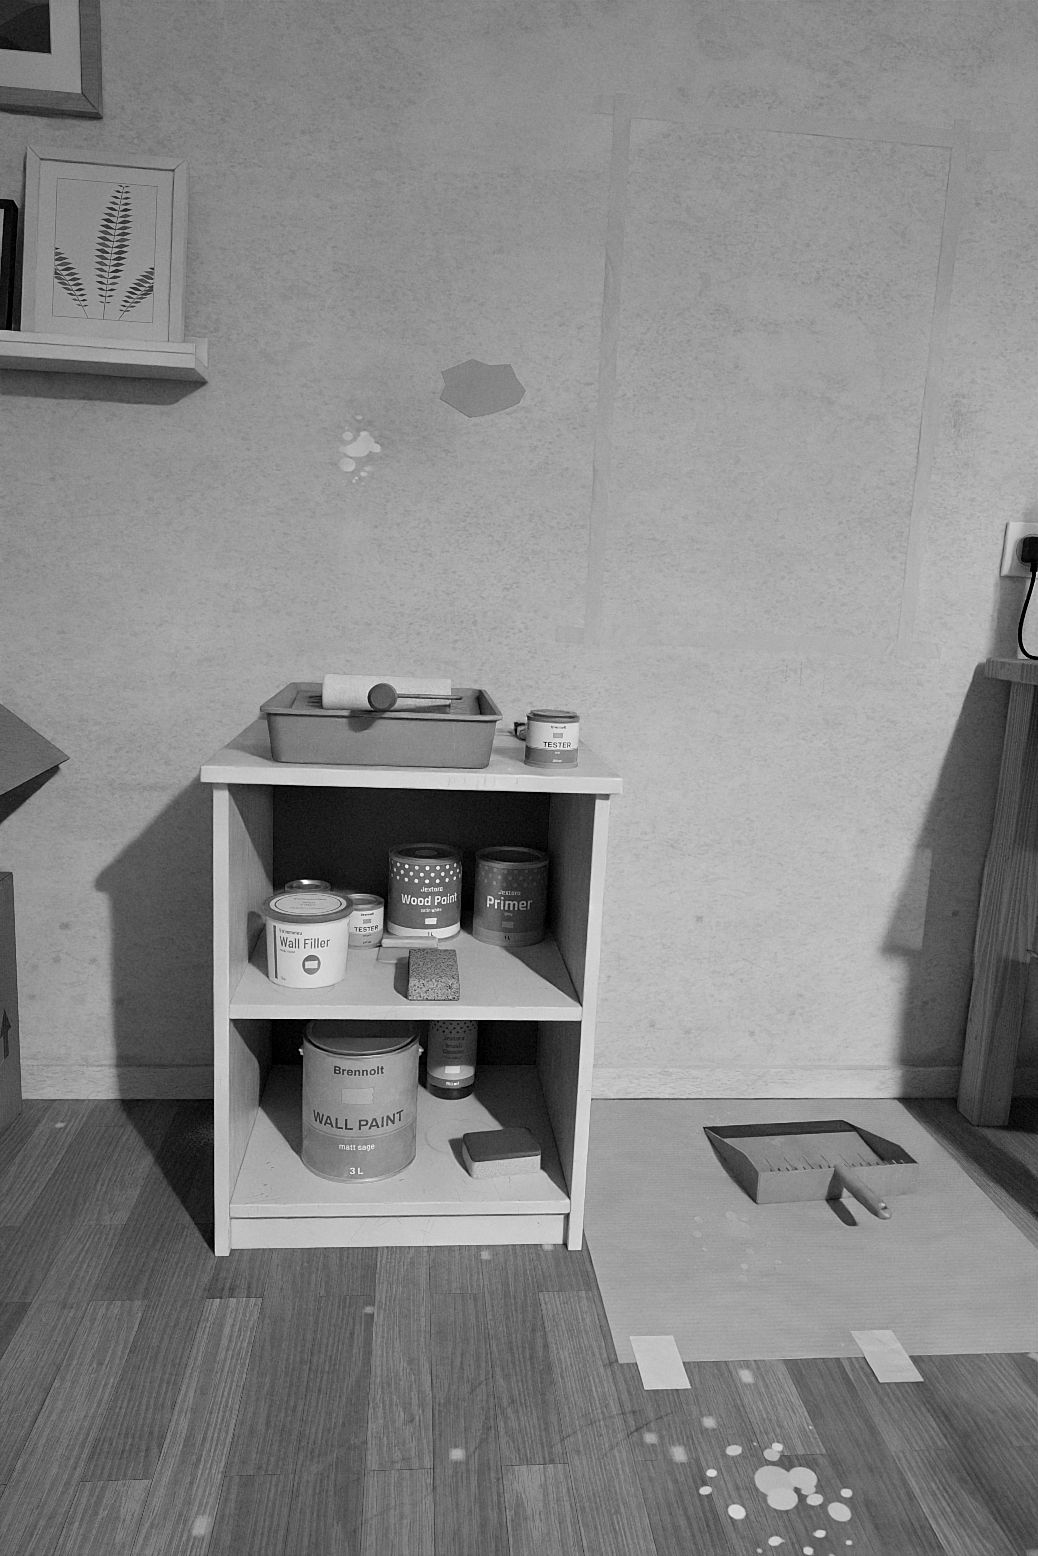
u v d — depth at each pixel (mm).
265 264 1483
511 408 1550
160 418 1507
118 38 1416
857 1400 1110
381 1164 1349
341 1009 1253
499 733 1541
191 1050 1681
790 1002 1765
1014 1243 1400
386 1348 1153
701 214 1527
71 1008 1650
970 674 1691
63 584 1535
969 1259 1360
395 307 1510
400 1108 1354
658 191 1515
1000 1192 1524
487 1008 1270
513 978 1367
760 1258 1342
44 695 1561
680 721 1660
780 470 1604
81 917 1626
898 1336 1209
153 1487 963
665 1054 1761
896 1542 943
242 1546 909
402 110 1465
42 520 1516
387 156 1473
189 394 1505
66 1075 1655
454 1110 1545
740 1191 1492
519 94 1475
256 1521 934
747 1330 1207
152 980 1654
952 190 1553
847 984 1769
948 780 1721
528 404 1551
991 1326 1234
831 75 1509
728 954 1739
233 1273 1266
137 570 1541
